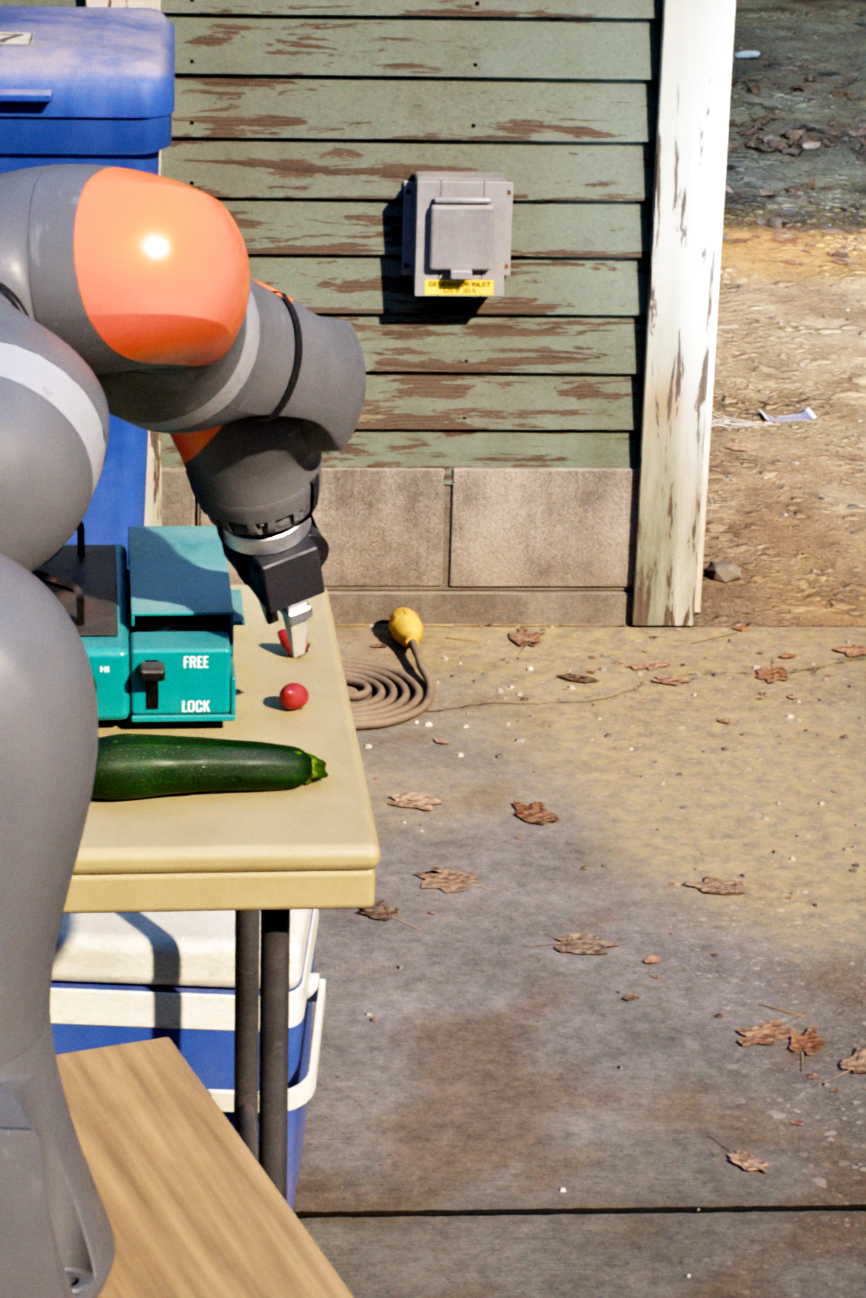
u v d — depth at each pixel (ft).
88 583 9.039
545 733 15.096
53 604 5.828
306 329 7.809
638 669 15.903
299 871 8.058
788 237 24.439
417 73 15.466
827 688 15.722
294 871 8.057
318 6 15.329
